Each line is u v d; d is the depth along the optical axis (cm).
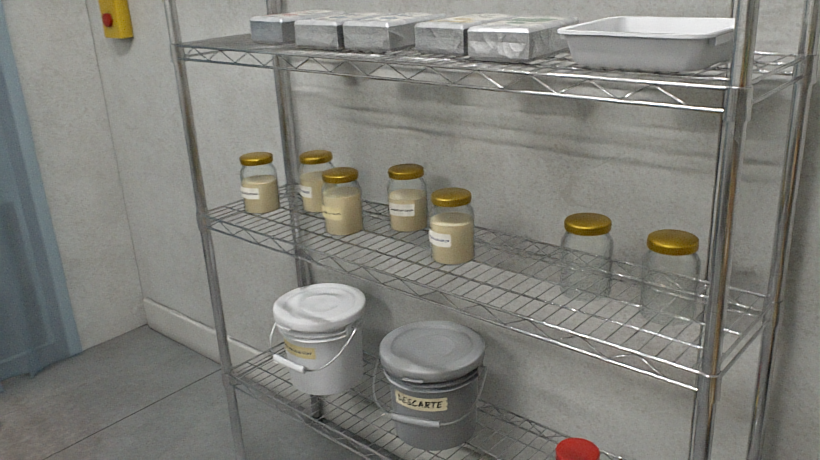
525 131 146.0
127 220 267.5
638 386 146.3
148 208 255.6
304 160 165.7
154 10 217.7
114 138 256.7
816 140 112.4
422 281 177.6
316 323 167.2
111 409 229.3
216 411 225.5
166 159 238.2
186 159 230.3
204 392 235.6
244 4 190.3
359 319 175.3
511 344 164.9
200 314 253.8
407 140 167.2
